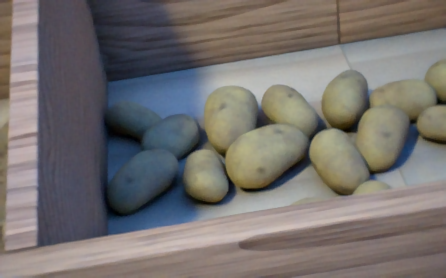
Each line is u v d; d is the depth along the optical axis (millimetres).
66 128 653
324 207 480
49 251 478
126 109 892
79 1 870
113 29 982
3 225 723
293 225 471
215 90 890
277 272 486
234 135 845
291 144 808
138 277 476
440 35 1018
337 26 1013
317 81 966
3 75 1000
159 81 1009
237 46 1013
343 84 857
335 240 477
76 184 656
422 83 859
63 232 569
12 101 559
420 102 852
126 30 985
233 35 1004
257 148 794
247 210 795
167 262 472
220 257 475
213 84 989
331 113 853
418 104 853
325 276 492
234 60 1024
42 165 535
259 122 912
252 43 1013
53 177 566
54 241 533
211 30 997
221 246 470
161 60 1013
